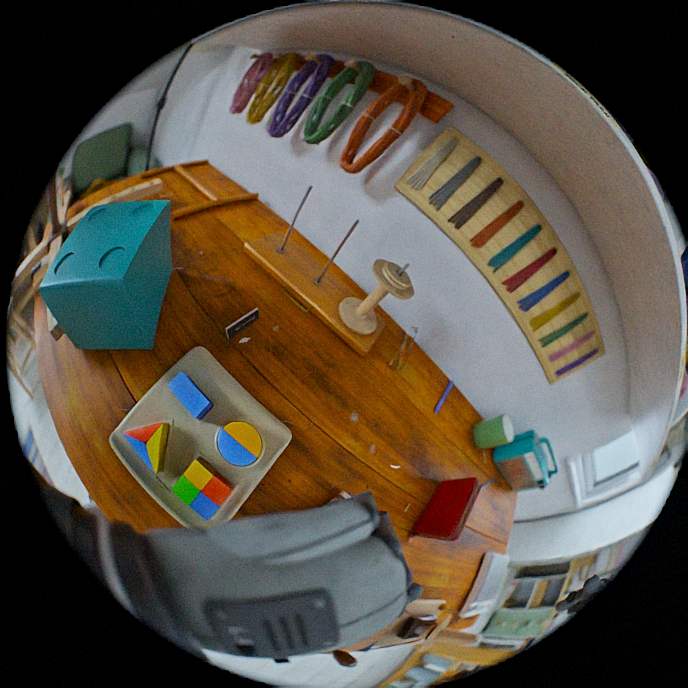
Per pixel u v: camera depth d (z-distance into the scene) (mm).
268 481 215
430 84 155
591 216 137
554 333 323
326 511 64
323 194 414
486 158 218
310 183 407
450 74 95
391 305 514
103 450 102
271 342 310
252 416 228
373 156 275
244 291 322
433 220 342
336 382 340
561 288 271
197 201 345
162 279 213
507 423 455
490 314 399
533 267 284
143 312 159
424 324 499
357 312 387
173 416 177
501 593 800
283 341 322
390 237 414
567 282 257
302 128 313
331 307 379
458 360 506
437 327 486
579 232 196
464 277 387
